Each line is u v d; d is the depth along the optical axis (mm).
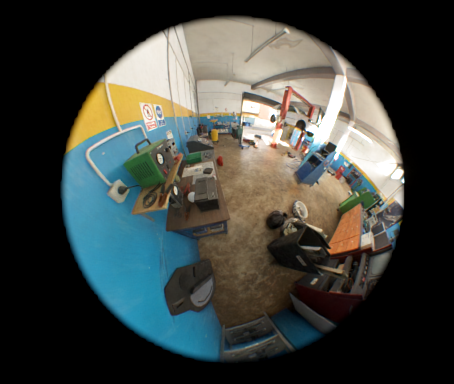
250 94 3679
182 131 1265
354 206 843
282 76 1284
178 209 624
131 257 134
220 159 2590
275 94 3825
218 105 4163
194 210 645
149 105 276
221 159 2609
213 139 4011
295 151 4756
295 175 2544
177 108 878
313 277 454
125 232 161
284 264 771
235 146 3891
